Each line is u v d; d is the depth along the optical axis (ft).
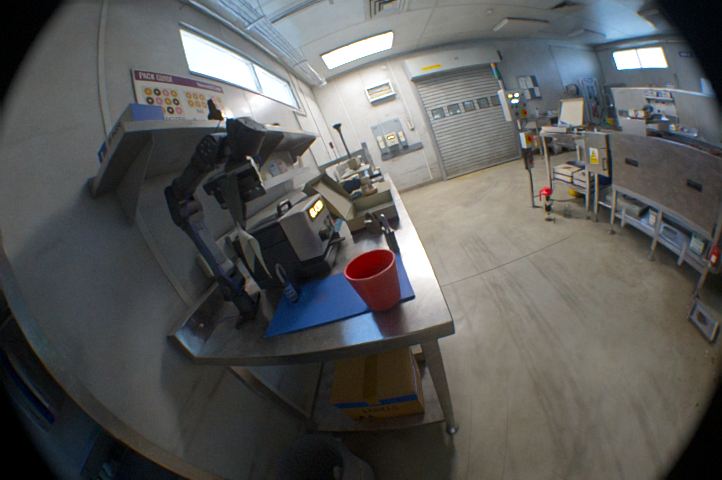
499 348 3.307
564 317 2.980
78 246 0.798
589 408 1.359
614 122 9.077
